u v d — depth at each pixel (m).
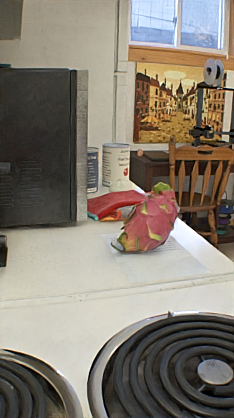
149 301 0.439
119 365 0.309
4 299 0.429
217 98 2.763
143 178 2.322
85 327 0.385
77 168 0.627
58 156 0.611
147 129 2.699
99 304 0.430
